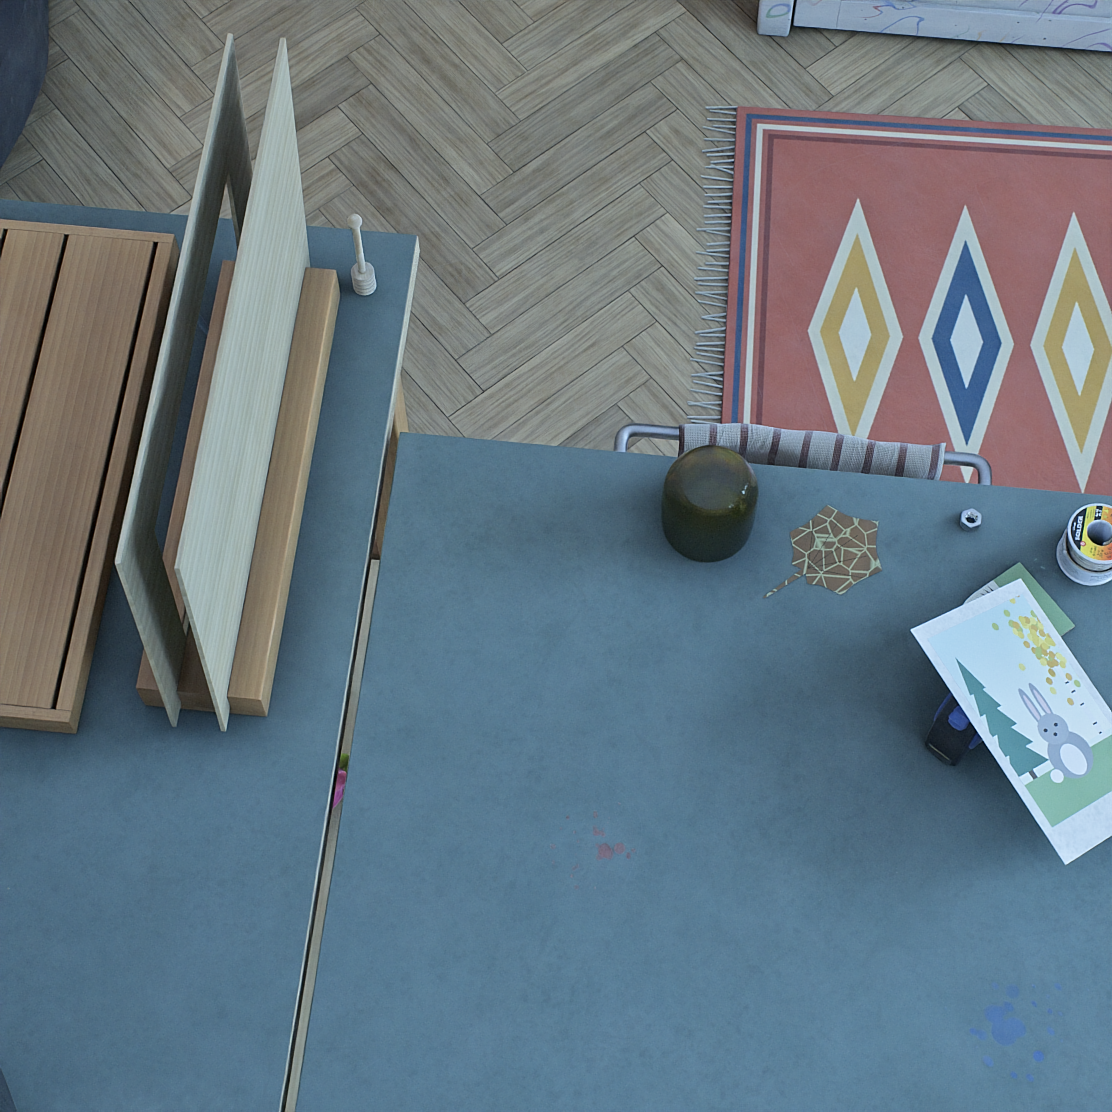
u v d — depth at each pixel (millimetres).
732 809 1657
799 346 2708
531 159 2839
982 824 1653
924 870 1637
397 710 1692
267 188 1567
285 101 1605
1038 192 2811
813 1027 1584
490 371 2698
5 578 1710
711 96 2884
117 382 1788
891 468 1838
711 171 2831
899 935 1615
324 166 2833
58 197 2811
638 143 2850
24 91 2786
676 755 1676
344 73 2899
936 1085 1566
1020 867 1638
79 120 2864
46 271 1836
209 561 1499
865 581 1742
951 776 1670
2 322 1813
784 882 1632
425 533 1759
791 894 1628
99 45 2918
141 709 1692
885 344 2710
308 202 2808
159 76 2896
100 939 1612
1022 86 2893
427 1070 1570
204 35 2926
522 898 1626
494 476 1782
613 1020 1586
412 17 2941
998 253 2769
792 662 1711
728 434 1840
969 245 2775
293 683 1702
